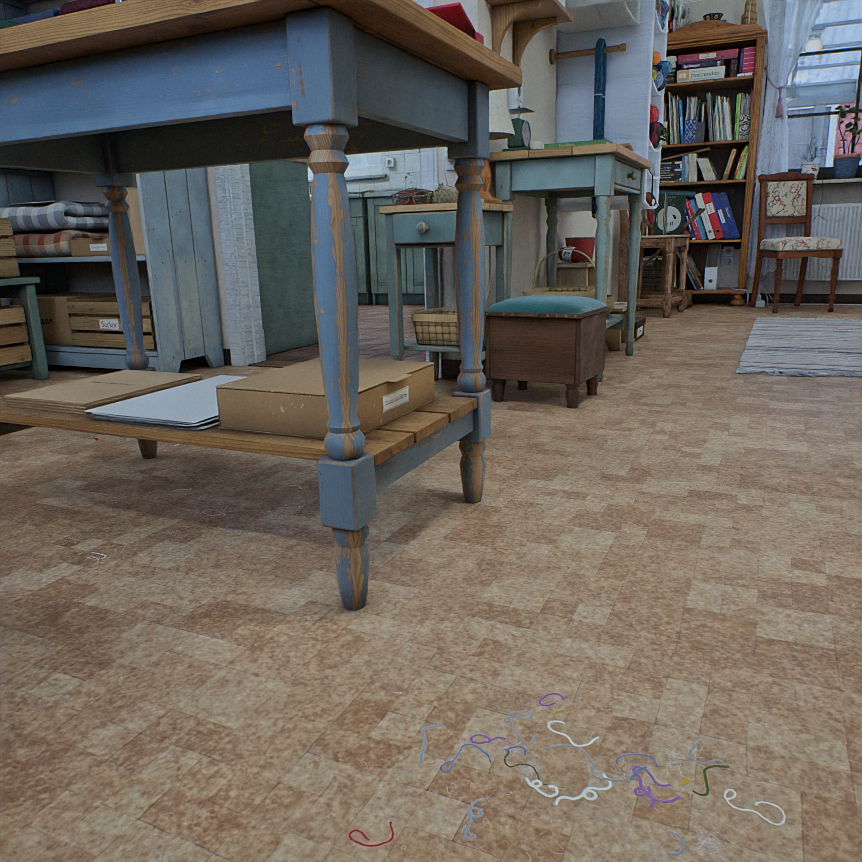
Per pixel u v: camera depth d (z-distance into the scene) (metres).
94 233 2.957
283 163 3.314
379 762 0.709
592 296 2.575
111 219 1.602
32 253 2.925
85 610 1.022
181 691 0.830
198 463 1.702
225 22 0.843
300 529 1.293
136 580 1.110
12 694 0.831
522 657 0.880
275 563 1.158
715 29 4.623
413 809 0.648
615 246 4.593
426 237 2.162
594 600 1.013
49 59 0.981
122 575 1.129
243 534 1.277
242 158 1.431
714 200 4.865
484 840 0.613
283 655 0.898
